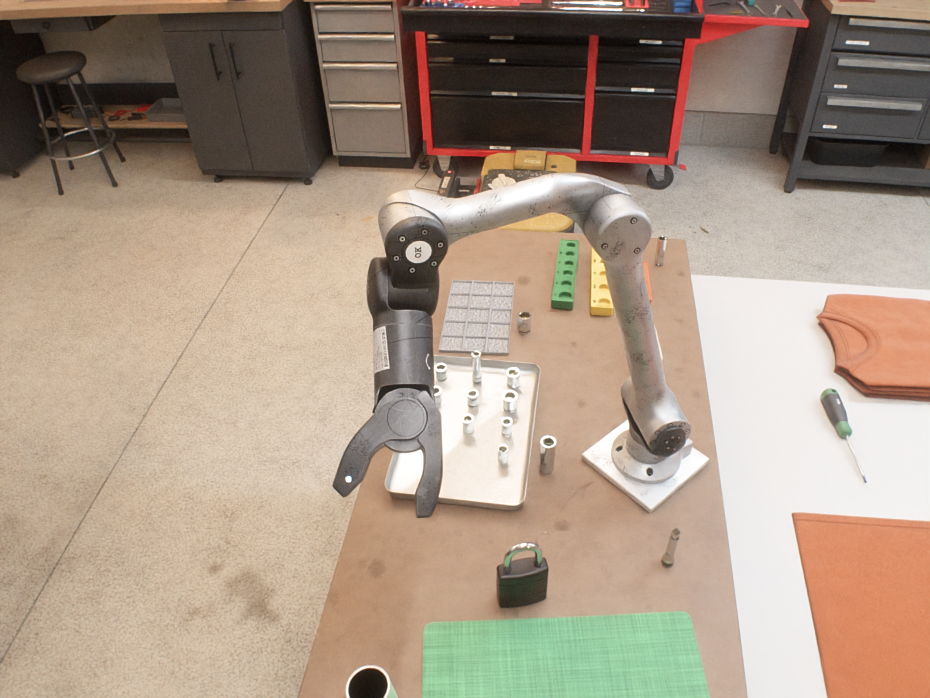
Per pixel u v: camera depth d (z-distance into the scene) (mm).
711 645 906
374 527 1056
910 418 1307
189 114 3376
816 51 3124
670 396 1015
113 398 2538
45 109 3939
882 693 937
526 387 1255
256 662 1816
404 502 1087
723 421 1319
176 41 3141
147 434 2407
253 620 1903
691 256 3069
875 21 2836
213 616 1913
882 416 1313
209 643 1856
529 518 1060
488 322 1381
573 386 1257
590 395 1240
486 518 1062
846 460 1241
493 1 2824
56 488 2244
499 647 913
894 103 3044
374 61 3302
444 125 3374
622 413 1207
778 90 3554
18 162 3769
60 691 1759
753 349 1459
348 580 992
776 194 3430
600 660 896
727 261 3036
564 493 1091
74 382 2604
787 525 1149
